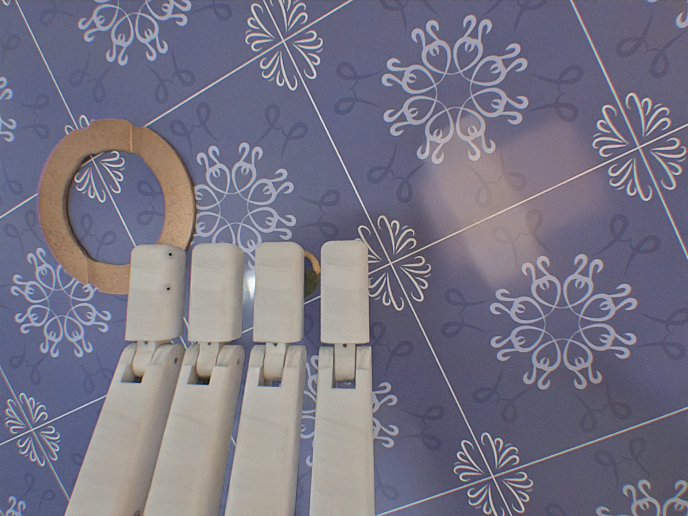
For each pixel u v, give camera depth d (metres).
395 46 0.143
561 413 0.148
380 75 0.145
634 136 0.134
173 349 0.087
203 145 0.158
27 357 0.182
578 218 0.140
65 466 0.185
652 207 0.136
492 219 0.144
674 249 0.136
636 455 0.145
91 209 0.169
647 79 0.131
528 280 0.144
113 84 0.161
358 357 0.080
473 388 0.152
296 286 0.083
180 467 0.070
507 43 0.137
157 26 0.155
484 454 0.154
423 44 0.141
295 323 0.082
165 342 0.090
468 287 0.148
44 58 0.164
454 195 0.145
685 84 0.130
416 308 0.152
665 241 0.136
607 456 0.147
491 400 0.151
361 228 0.152
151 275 0.086
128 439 0.073
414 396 0.156
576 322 0.143
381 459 0.161
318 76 0.148
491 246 0.145
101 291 0.169
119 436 0.074
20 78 0.167
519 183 0.141
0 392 0.187
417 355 0.154
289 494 0.068
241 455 0.070
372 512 0.064
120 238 0.168
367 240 0.152
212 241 0.162
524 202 0.142
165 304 0.086
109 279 0.167
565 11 0.133
